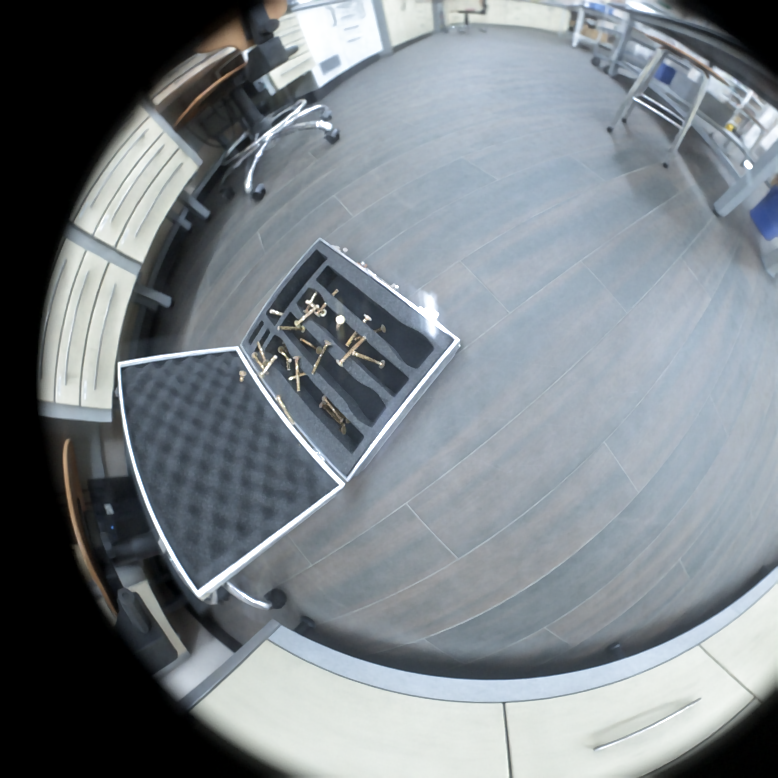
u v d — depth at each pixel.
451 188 0.492
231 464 0.239
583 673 0.259
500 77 0.617
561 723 0.122
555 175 0.498
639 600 0.368
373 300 0.400
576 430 0.424
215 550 0.136
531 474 0.417
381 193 0.495
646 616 0.357
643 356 0.438
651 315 0.448
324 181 0.513
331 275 0.441
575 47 0.927
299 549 0.399
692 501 0.397
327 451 0.370
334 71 0.530
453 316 0.451
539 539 0.402
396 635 0.371
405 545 0.403
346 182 0.507
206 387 0.279
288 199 0.512
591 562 0.391
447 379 0.438
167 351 0.467
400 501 0.414
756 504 0.377
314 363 0.409
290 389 0.384
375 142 0.532
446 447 0.425
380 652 0.360
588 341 0.443
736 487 0.392
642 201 0.491
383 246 0.473
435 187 0.493
